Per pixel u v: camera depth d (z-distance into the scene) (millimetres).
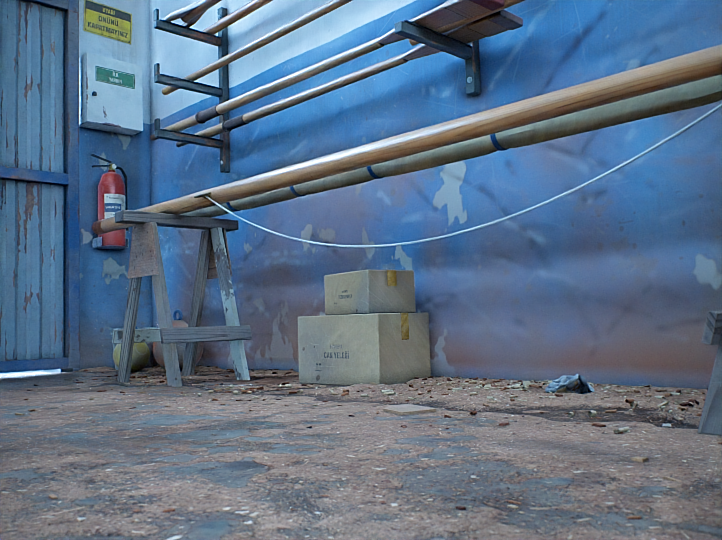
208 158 3943
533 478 1013
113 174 4120
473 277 2597
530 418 1612
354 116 3086
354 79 2882
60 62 4020
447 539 744
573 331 2300
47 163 3941
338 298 2709
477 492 941
